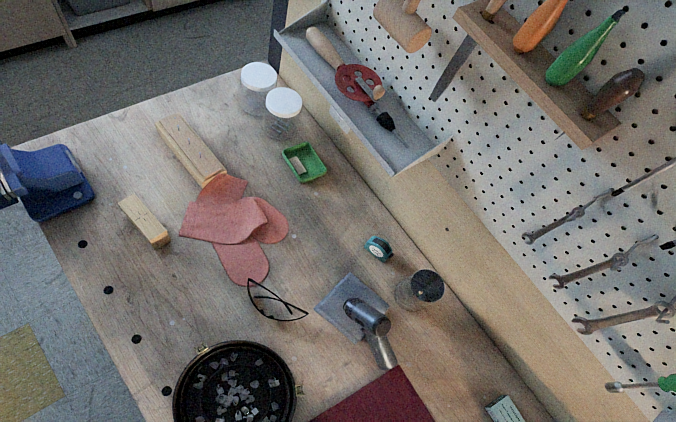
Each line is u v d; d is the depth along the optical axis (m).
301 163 1.021
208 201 0.930
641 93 0.424
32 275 1.482
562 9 0.411
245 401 0.778
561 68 0.429
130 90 1.887
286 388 0.769
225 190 0.950
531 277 0.693
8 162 0.749
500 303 0.847
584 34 0.440
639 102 0.430
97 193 0.887
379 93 0.674
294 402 0.736
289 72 1.078
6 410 1.302
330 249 0.947
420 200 0.895
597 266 0.520
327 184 1.015
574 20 0.441
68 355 1.403
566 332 0.733
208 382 0.782
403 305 0.905
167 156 0.958
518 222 0.655
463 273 0.901
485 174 0.661
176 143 0.931
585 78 0.465
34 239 1.535
